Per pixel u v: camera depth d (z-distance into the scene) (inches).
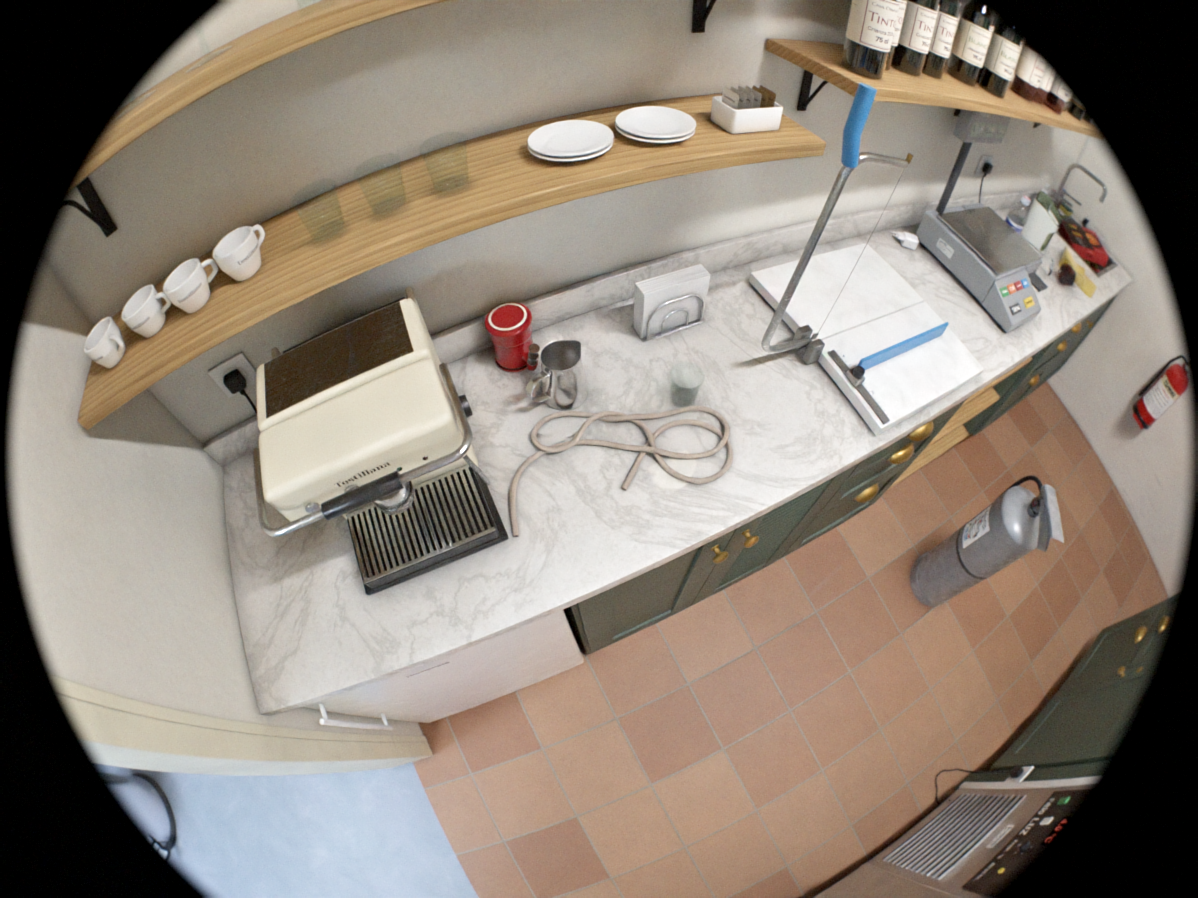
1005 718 53.85
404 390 23.74
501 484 35.77
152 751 15.20
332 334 25.77
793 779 54.03
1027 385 67.53
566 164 24.43
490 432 37.83
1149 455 60.47
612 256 40.30
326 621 30.88
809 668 61.26
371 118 22.71
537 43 22.92
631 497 35.14
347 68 19.42
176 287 19.85
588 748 57.43
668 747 57.24
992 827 32.21
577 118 27.52
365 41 18.57
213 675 24.43
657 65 26.84
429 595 31.95
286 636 30.20
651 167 24.36
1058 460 74.90
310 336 33.01
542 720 59.25
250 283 21.17
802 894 45.38
